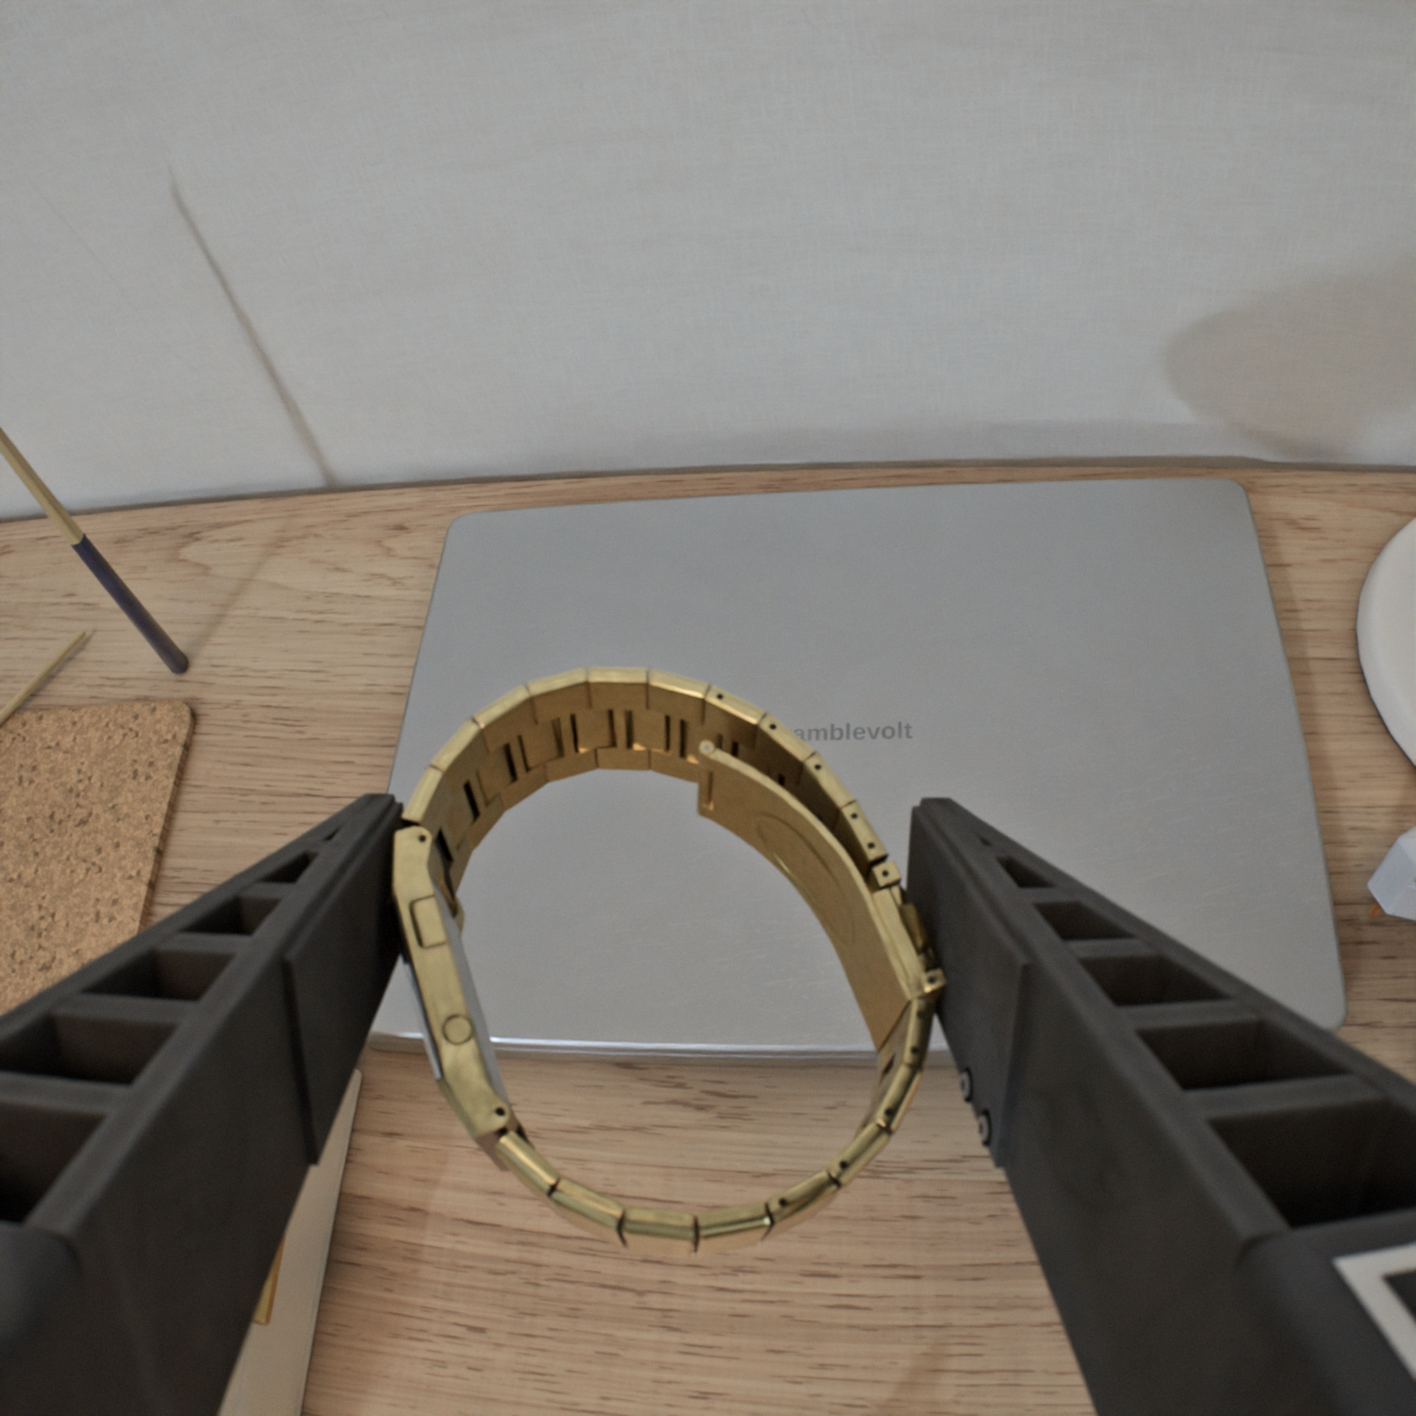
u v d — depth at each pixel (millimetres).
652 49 353
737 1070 368
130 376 496
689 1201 348
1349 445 456
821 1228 338
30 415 521
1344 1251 56
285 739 465
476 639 452
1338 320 405
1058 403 463
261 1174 89
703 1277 335
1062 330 432
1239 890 352
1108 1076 81
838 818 138
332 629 491
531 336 463
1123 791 377
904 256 413
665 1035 359
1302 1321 52
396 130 385
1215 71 331
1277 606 424
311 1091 102
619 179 397
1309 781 366
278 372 489
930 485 457
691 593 447
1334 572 427
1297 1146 73
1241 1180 64
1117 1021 86
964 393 465
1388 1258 55
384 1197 362
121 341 478
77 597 532
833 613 432
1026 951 102
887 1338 317
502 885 395
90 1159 64
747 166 388
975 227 398
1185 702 389
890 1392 308
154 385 500
